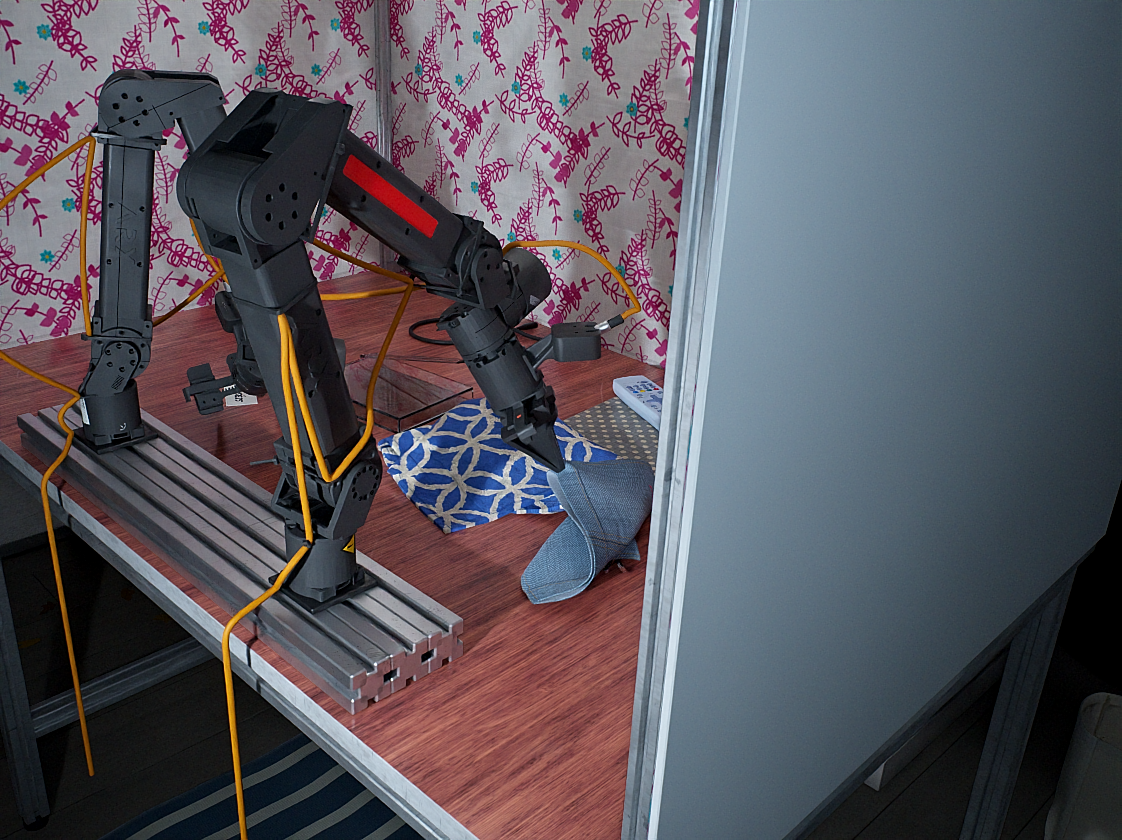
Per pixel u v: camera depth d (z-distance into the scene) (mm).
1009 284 755
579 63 1574
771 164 491
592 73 1562
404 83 1858
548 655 968
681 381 527
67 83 1514
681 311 510
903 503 743
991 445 837
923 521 782
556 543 1093
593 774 834
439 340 1668
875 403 657
